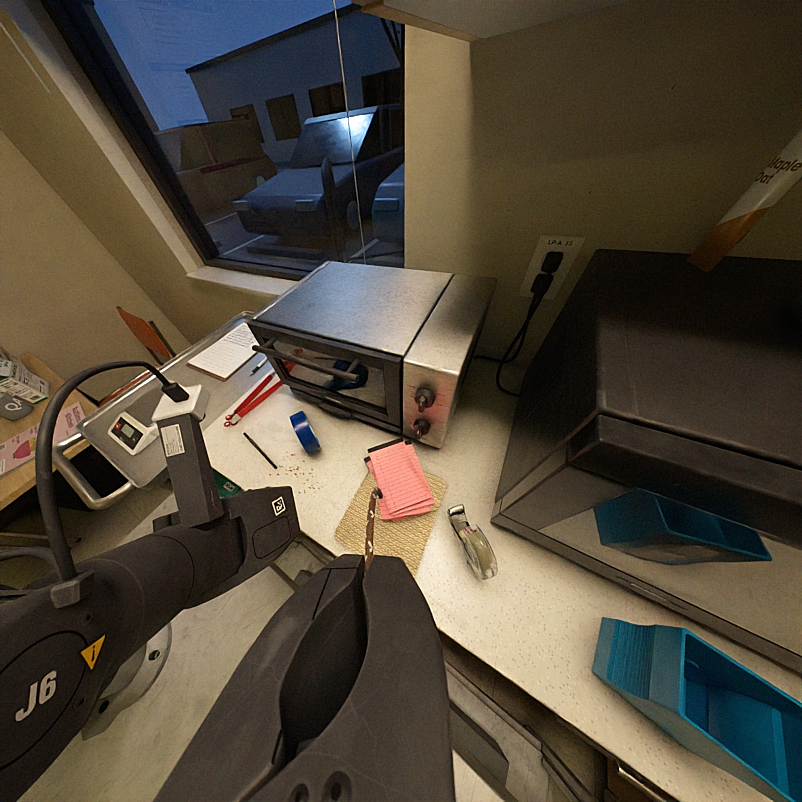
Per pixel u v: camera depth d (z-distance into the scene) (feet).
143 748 1.008
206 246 3.797
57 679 0.302
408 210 1.665
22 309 4.130
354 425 1.815
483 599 1.110
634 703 0.844
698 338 0.721
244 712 0.201
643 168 1.085
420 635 0.254
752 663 0.911
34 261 4.081
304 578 2.999
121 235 4.006
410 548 1.258
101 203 3.585
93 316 4.871
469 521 1.320
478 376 1.995
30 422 3.062
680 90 0.920
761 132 0.903
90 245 4.545
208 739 0.187
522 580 1.138
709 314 0.783
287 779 0.165
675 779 0.780
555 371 1.087
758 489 0.465
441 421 1.304
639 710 0.864
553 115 1.100
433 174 1.460
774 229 1.034
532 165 1.240
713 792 0.760
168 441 0.659
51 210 4.064
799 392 0.575
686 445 0.531
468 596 1.122
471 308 1.300
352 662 0.344
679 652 0.704
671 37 0.861
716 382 0.617
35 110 2.812
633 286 0.931
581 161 1.155
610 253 1.121
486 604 1.098
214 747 0.182
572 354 0.951
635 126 1.020
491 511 1.340
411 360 1.085
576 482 0.707
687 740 0.735
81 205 3.936
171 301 5.034
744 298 0.815
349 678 0.337
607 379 0.661
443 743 0.175
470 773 0.887
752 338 0.698
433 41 1.115
